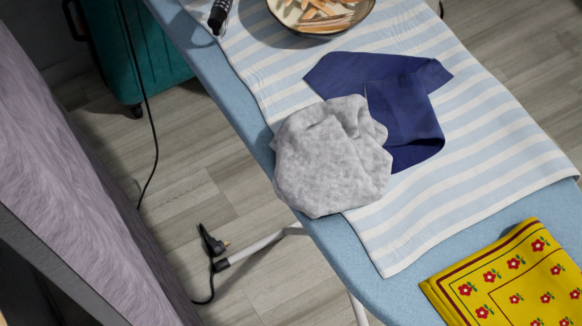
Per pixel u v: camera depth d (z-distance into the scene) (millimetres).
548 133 2218
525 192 1135
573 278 1056
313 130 1132
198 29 1287
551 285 1060
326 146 1130
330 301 2049
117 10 1913
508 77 2300
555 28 2362
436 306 1072
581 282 1055
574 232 1109
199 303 2059
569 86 2277
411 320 1068
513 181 1143
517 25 2374
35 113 1036
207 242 2115
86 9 1909
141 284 1099
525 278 1078
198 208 2179
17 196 776
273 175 1173
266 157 1183
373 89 1211
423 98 1188
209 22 1208
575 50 2327
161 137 2279
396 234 1119
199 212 2174
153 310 1155
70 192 895
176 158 2248
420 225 1122
